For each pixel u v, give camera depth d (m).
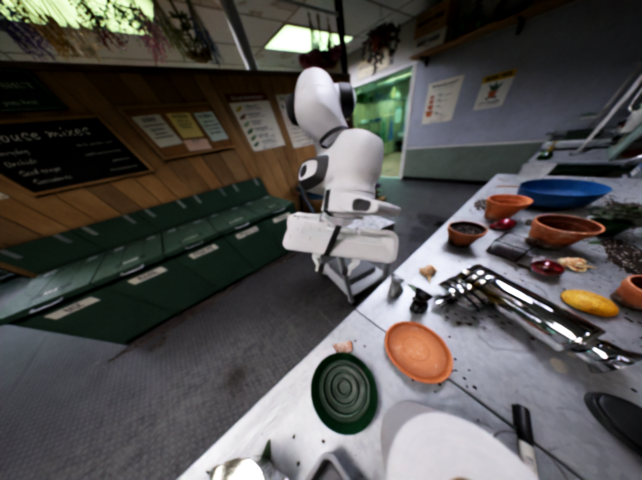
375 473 0.247
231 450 0.287
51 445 0.878
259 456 0.264
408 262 0.592
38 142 0.975
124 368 1.157
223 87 1.370
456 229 0.596
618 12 1.412
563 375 0.301
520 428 0.254
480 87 2.163
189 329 1.338
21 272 1.152
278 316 1.314
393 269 1.542
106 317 1.136
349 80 2.046
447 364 0.328
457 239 0.586
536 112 2.000
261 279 1.701
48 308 0.944
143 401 0.979
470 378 0.317
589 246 0.531
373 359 0.366
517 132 2.197
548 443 0.245
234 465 0.231
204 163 1.517
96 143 1.102
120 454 0.811
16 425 0.975
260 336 1.200
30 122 0.933
